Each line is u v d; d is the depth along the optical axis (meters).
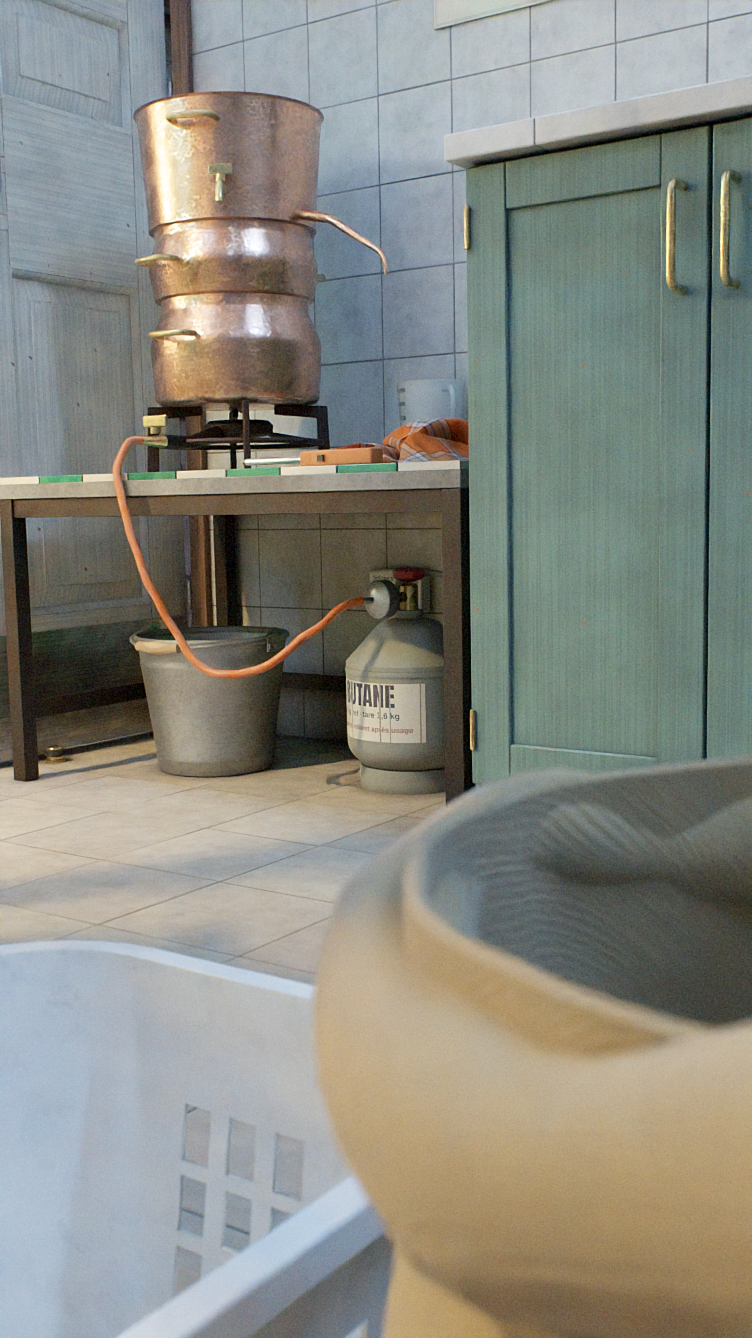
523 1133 0.186
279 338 2.177
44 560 2.470
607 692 1.625
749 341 1.474
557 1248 0.177
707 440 1.521
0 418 2.364
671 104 1.469
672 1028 0.186
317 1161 0.622
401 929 0.267
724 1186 0.162
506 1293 0.190
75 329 2.499
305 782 2.233
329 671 2.600
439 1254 0.196
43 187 2.414
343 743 2.586
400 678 2.080
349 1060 0.225
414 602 2.154
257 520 2.659
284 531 2.623
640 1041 0.188
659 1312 0.171
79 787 2.230
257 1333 0.431
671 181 1.468
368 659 2.111
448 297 2.361
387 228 2.415
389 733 2.095
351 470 1.836
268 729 2.331
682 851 0.363
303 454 1.927
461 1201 0.191
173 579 2.739
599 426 1.592
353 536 2.532
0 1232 0.687
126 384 2.618
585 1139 0.178
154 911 1.543
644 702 1.600
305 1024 0.629
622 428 1.576
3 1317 0.684
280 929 1.468
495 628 1.694
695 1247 0.163
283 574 2.636
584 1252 0.174
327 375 2.525
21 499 2.217
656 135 1.507
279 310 2.192
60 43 2.434
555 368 1.615
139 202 2.606
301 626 2.625
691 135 1.485
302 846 1.822
